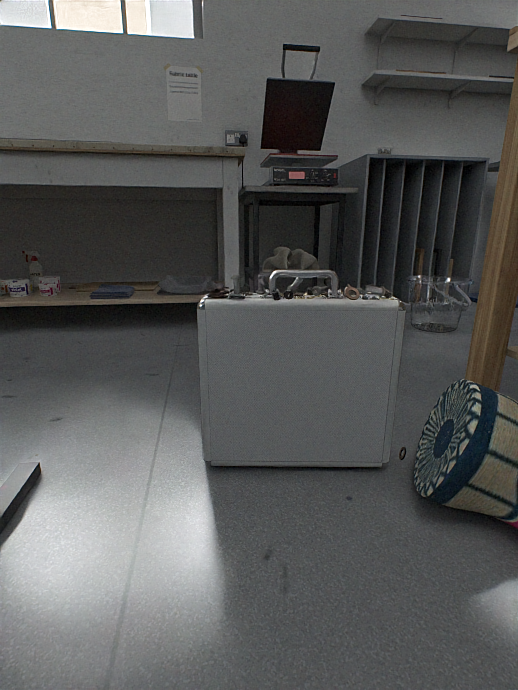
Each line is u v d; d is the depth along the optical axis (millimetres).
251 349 758
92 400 1181
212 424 805
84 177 1692
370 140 2649
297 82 2102
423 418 1077
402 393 1241
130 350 1667
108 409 1123
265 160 2215
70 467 850
